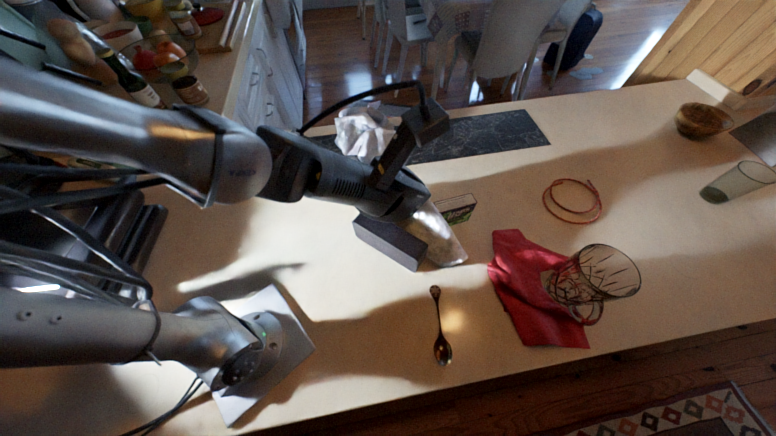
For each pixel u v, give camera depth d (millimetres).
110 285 428
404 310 447
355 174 312
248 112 994
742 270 478
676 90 781
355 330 431
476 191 586
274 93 1370
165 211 536
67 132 127
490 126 705
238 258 505
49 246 403
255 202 578
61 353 170
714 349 1196
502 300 445
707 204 558
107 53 601
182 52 832
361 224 462
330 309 450
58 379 401
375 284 473
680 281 468
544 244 512
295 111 1793
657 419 1059
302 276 483
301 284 475
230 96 820
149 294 238
